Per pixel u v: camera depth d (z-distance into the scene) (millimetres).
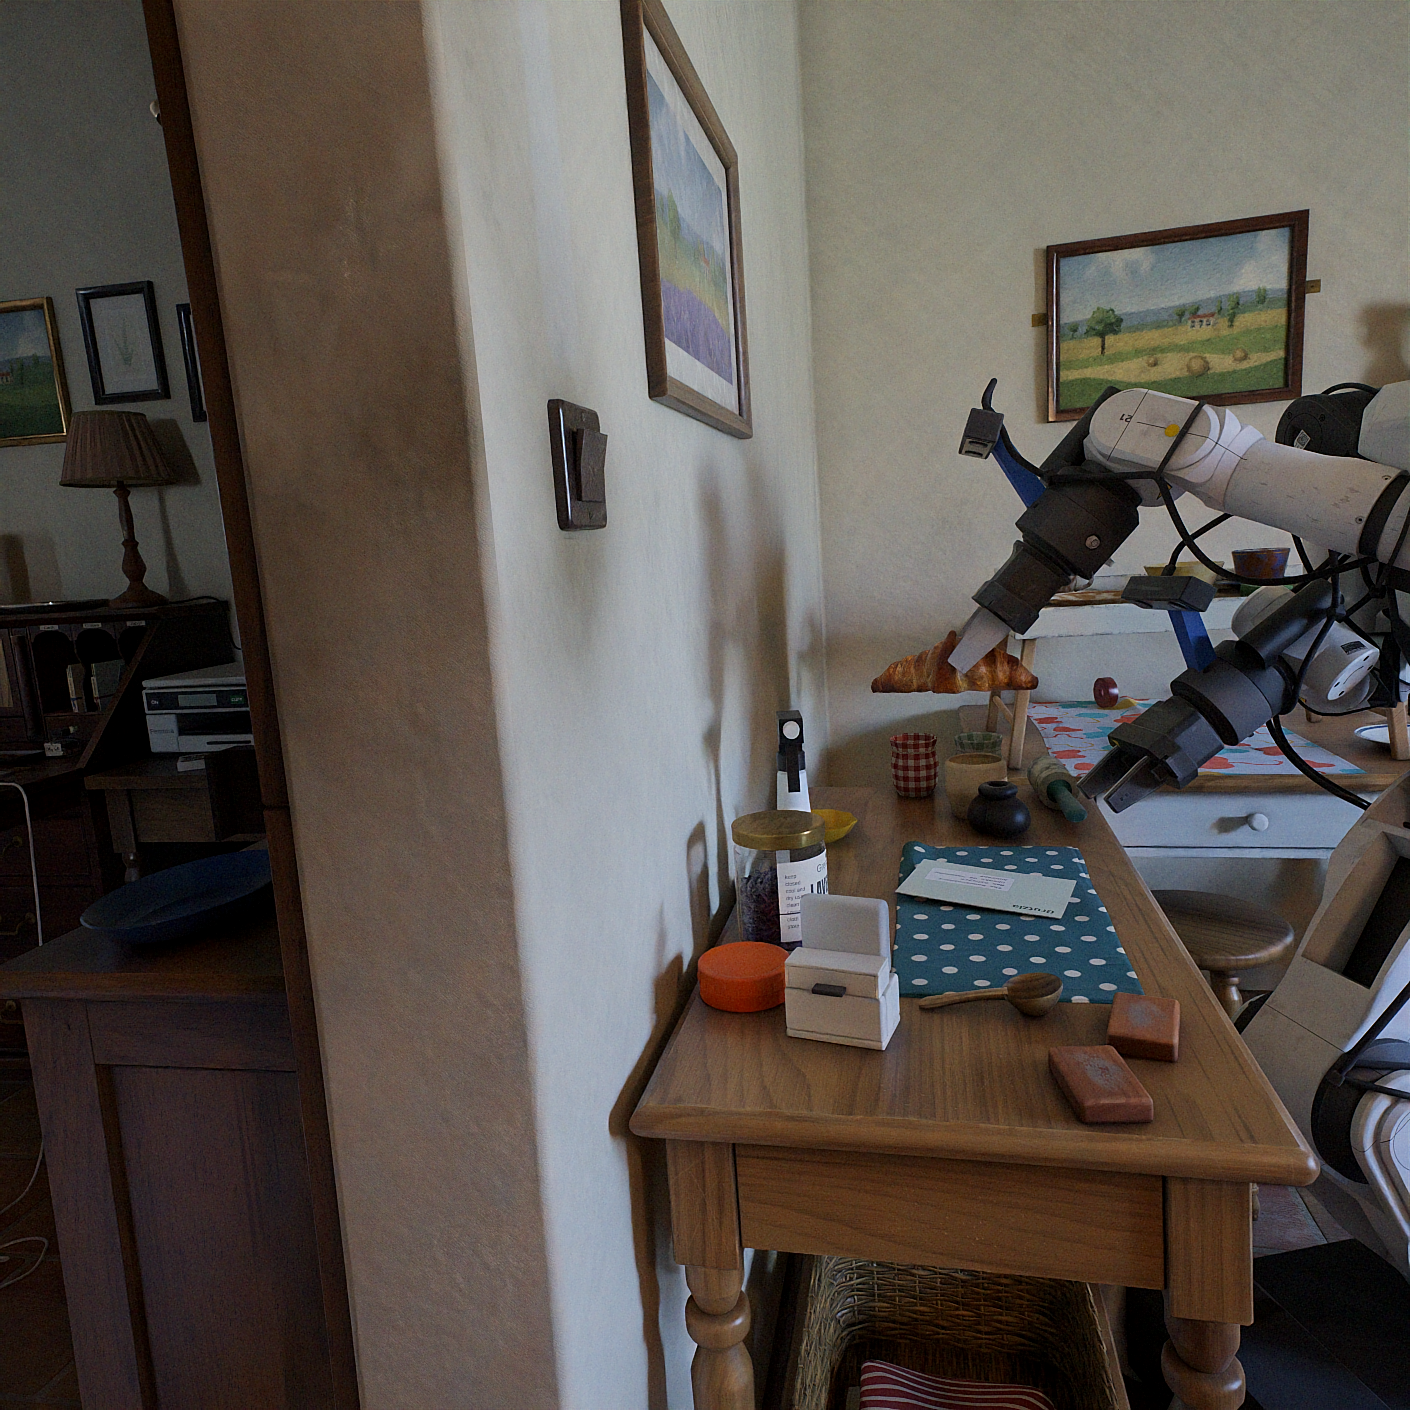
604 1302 702
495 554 564
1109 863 1143
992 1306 1189
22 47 2460
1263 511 865
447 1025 614
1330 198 1959
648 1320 802
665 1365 845
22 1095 2363
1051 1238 699
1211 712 1032
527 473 610
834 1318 1187
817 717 2140
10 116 2496
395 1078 628
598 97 775
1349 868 1093
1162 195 2014
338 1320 691
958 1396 1080
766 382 1573
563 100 697
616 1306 726
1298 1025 1053
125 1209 929
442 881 599
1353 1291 1306
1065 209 2052
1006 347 2115
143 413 2554
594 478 690
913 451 2186
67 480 2333
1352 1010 1017
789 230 1914
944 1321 1202
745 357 1300
